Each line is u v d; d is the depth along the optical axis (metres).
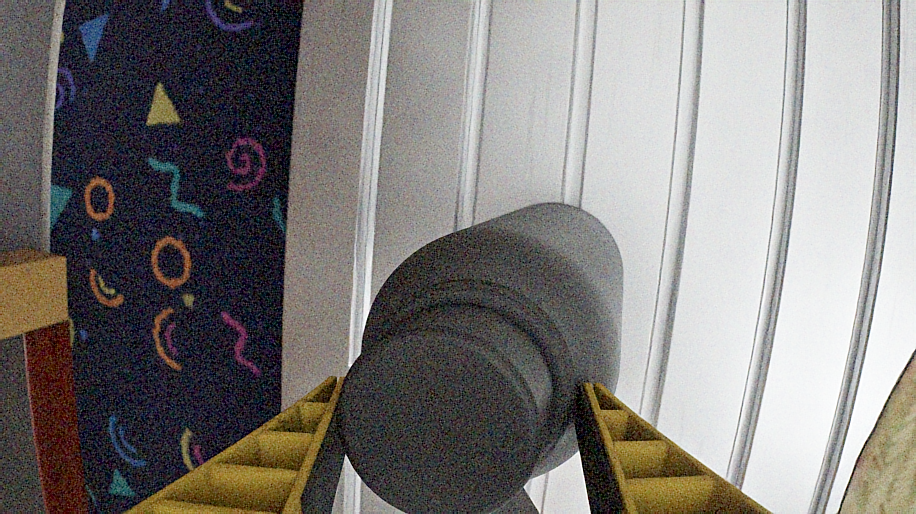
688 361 0.327
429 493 0.133
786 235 0.310
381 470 0.135
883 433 0.299
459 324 0.133
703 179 0.315
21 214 1.386
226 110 1.213
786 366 0.314
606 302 0.175
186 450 1.332
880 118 0.299
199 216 1.253
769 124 0.304
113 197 1.304
